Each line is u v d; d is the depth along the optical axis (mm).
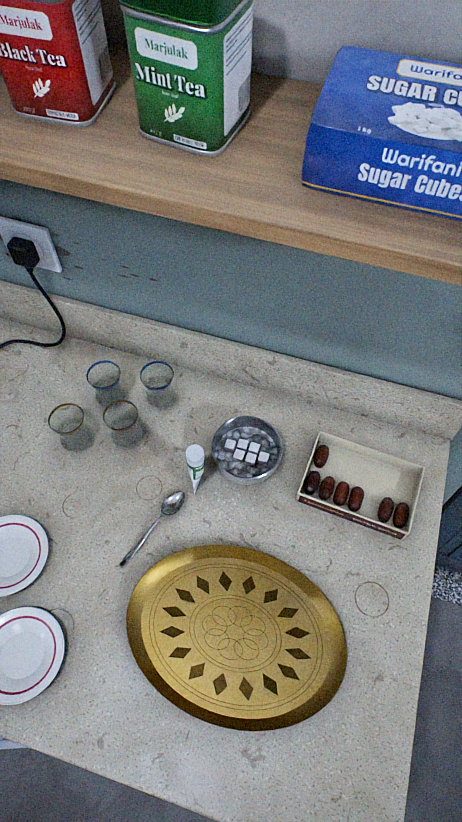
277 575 796
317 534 831
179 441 907
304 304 770
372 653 749
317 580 797
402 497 860
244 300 801
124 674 732
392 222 423
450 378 807
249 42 433
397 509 834
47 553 793
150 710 712
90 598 780
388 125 395
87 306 919
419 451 904
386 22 461
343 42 483
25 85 456
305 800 667
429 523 842
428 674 1555
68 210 758
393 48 475
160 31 391
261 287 768
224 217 431
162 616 766
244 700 716
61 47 423
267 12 482
